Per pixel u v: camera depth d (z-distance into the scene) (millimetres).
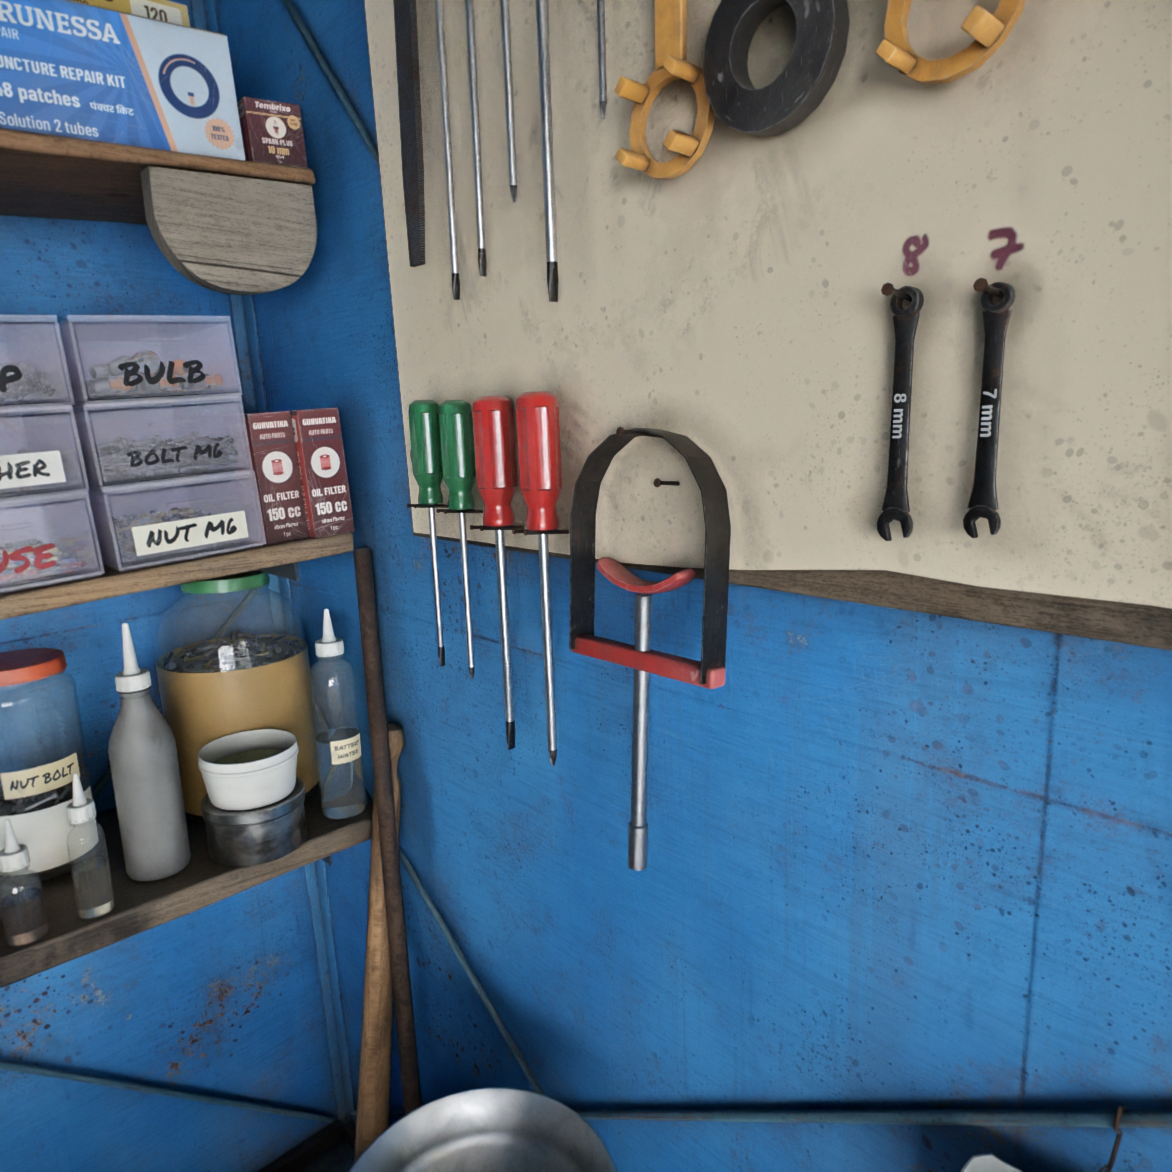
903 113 433
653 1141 813
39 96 727
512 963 948
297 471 939
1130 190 369
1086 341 392
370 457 975
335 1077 1415
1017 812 492
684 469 585
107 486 1048
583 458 659
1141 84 359
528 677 825
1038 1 381
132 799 886
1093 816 461
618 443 606
